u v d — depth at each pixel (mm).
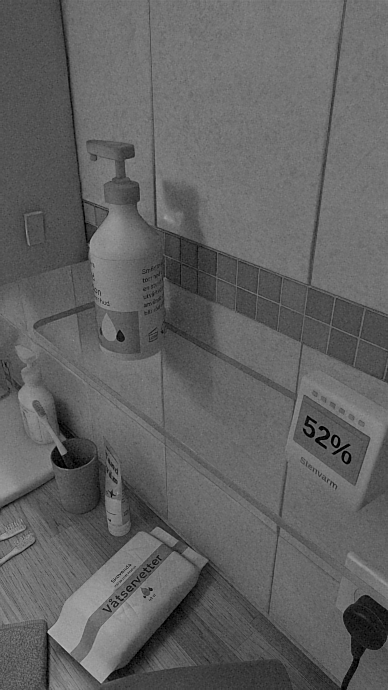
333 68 350
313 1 344
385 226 361
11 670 588
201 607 676
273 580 628
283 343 476
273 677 543
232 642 637
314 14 347
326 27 344
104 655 594
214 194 476
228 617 664
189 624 656
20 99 558
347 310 409
